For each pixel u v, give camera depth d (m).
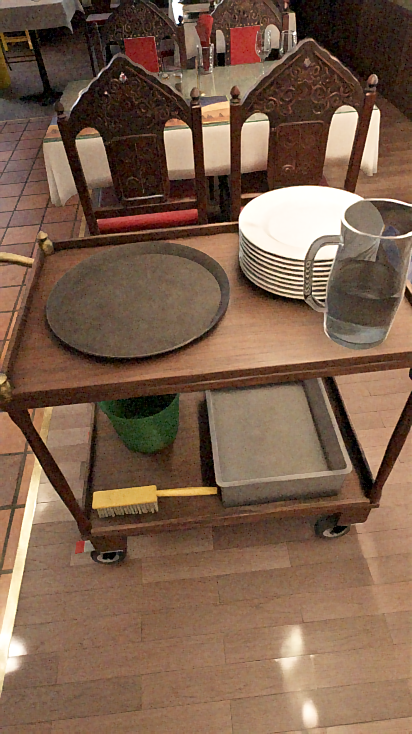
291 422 1.299
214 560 1.307
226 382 0.746
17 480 1.530
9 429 1.680
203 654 1.149
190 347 0.799
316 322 0.824
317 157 1.512
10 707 1.098
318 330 0.809
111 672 1.135
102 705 1.090
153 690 1.104
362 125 1.428
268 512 1.104
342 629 1.168
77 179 1.512
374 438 1.554
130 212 1.635
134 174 1.524
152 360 0.783
